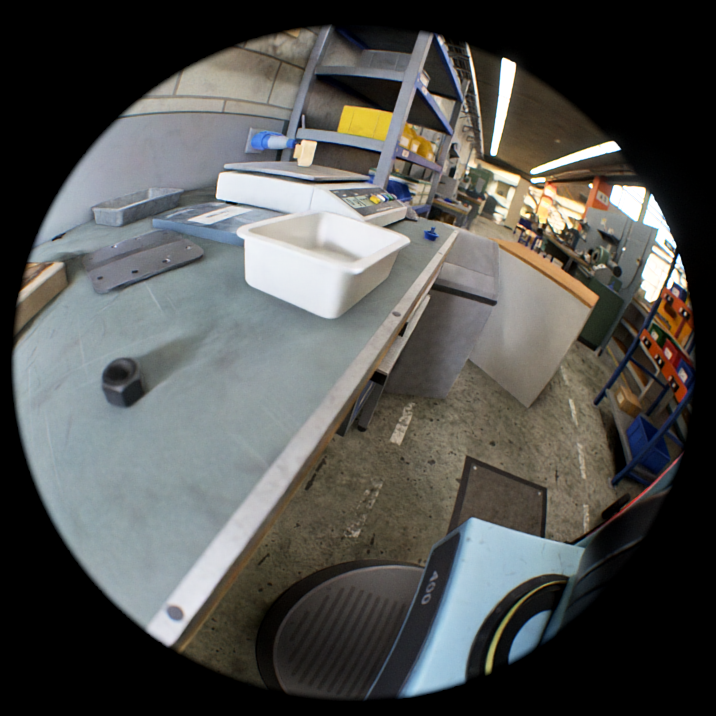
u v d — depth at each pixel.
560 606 0.142
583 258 3.163
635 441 1.325
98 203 0.416
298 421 0.191
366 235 0.380
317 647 0.433
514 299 1.653
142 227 0.400
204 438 0.162
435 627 0.149
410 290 0.382
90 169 0.338
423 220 0.828
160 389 0.178
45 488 0.090
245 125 0.687
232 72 0.495
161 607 0.080
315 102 0.892
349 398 0.222
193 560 0.107
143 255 0.298
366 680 0.369
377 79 0.696
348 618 0.508
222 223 0.400
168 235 0.357
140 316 0.228
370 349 0.265
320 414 0.198
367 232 0.377
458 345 1.399
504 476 1.302
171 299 0.258
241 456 0.161
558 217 11.583
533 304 1.565
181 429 0.162
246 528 0.129
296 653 0.408
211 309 0.259
